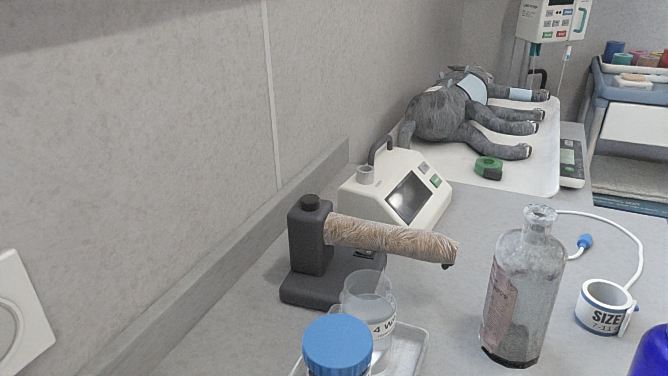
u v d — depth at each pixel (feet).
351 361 0.998
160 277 1.390
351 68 2.527
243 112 1.639
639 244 1.850
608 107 4.083
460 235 1.944
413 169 2.019
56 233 1.039
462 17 5.588
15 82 0.897
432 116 3.014
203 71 1.401
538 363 1.355
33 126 0.946
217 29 1.426
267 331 1.480
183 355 1.399
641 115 3.980
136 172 1.226
